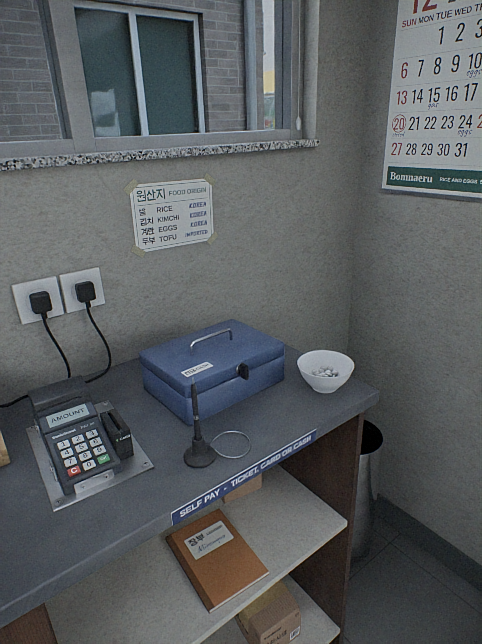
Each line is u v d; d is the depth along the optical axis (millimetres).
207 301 1221
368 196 1440
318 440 1137
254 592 966
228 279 1243
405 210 1348
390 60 1257
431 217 1287
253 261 1280
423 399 1485
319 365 1006
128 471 750
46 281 931
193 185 1083
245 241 1239
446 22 1111
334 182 1386
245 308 1316
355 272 1569
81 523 657
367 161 1407
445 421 1439
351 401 920
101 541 627
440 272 1312
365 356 1640
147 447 809
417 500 1629
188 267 1149
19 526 656
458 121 1152
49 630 612
